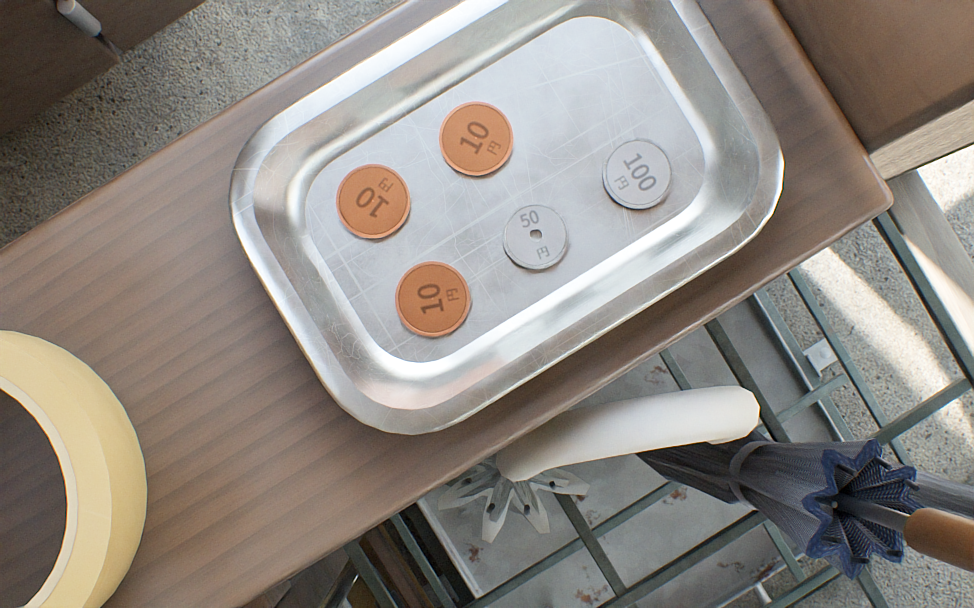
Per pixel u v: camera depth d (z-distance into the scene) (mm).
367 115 489
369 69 474
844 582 1348
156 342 492
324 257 492
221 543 490
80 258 493
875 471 690
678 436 527
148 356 492
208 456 491
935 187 1362
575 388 493
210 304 493
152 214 494
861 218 496
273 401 492
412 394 479
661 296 473
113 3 1132
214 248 494
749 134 476
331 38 1362
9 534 489
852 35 449
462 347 491
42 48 1132
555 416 539
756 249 495
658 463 1031
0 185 1354
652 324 494
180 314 493
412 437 492
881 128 473
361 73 474
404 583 1309
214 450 491
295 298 471
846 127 497
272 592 748
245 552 490
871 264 1359
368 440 492
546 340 471
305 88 496
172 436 491
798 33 497
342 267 492
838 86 489
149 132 1357
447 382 482
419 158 493
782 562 1296
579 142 494
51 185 1355
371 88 477
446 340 491
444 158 493
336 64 496
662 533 1310
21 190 1354
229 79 1360
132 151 1357
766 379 1316
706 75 480
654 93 495
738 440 870
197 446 491
